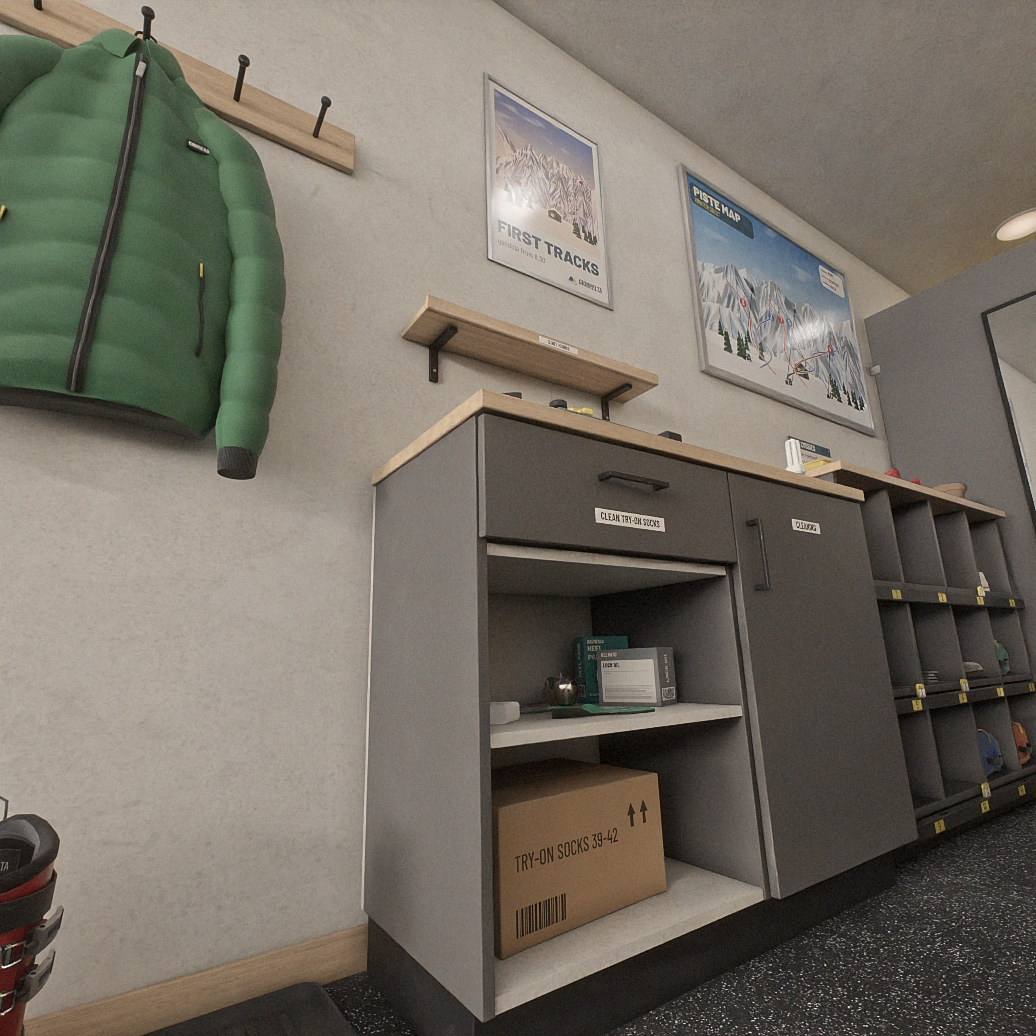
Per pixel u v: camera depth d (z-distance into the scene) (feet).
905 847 4.403
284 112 4.160
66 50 3.175
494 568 3.130
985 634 6.482
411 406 4.306
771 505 4.035
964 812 5.038
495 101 5.549
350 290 4.227
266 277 3.439
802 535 4.179
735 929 3.258
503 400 2.836
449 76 5.277
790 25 6.179
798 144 7.633
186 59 3.831
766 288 7.736
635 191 6.562
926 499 6.251
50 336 2.827
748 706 3.520
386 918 3.041
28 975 2.058
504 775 3.507
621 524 3.158
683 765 3.819
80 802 2.794
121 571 3.084
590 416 3.333
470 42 5.536
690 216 6.978
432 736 2.838
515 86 5.771
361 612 3.763
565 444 3.052
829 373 8.253
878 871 4.155
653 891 3.226
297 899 3.216
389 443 4.139
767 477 4.034
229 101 3.939
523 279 5.253
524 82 5.864
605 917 2.981
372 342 4.237
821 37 6.311
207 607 3.274
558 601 4.570
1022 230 9.347
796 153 7.770
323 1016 2.824
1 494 2.874
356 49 4.737
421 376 4.413
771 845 3.305
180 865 2.958
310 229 4.150
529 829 2.813
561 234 5.676
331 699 3.544
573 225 5.808
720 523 3.662
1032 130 7.542
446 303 4.111
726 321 6.987
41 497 2.960
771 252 8.044
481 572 2.670
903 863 4.664
